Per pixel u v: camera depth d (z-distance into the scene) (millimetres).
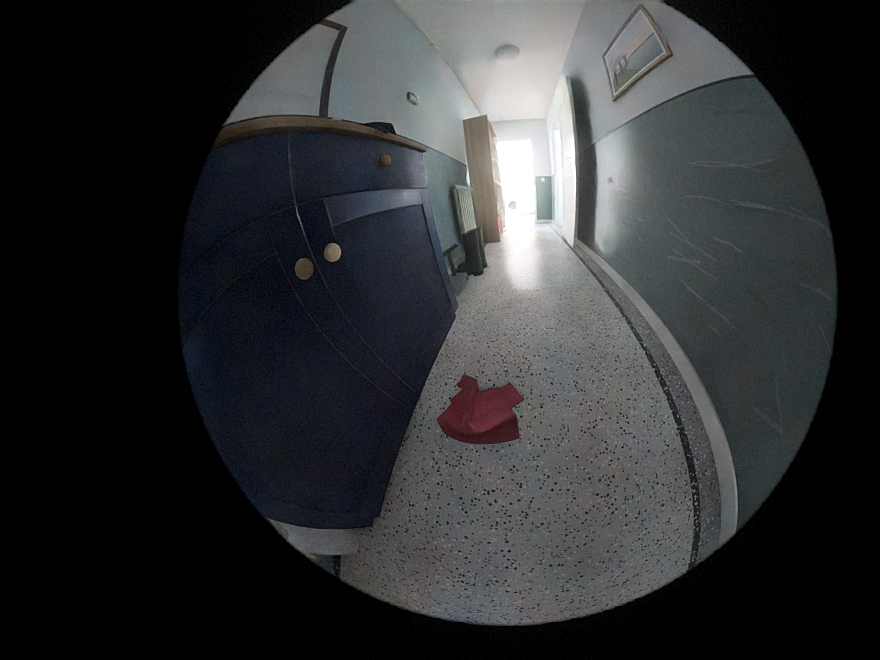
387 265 345
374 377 264
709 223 232
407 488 180
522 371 545
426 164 836
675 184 334
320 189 121
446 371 561
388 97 287
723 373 166
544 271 1229
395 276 377
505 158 4580
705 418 165
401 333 392
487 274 1274
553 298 914
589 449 279
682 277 411
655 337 550
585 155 1110
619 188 768
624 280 884
